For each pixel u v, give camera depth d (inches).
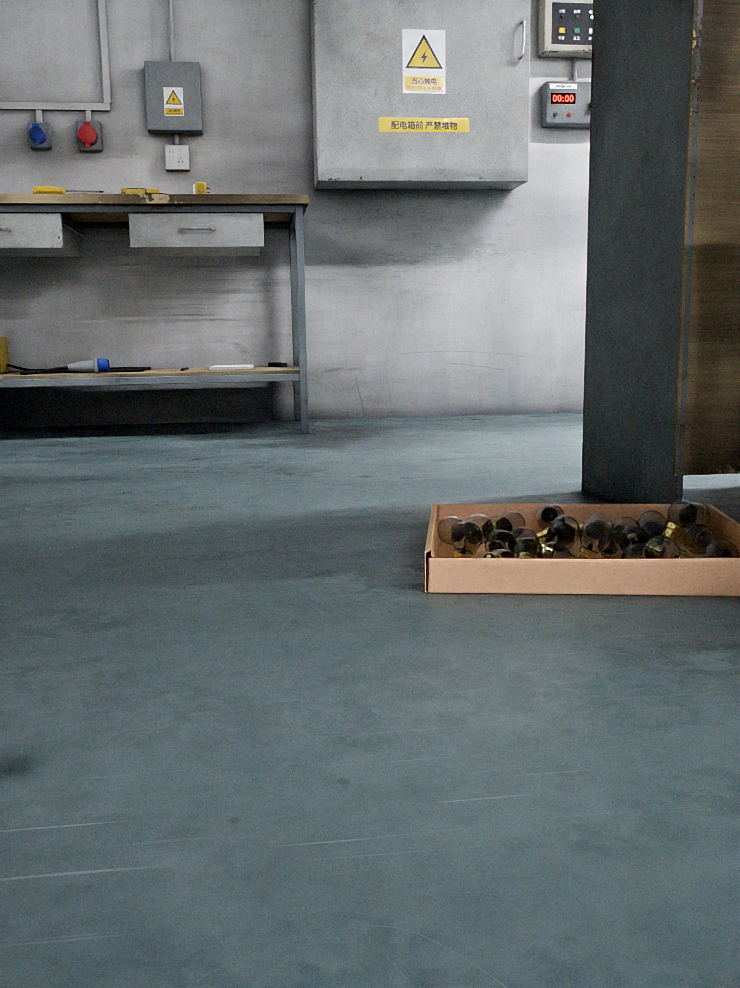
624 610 44.93
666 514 60.64
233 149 140.38
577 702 33.92
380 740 31.02
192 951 20.54
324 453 105.86
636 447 66.84
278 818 26.13
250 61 138.58
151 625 43.79
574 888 22.63
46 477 91.00
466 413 151.79
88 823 26.02
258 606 46.57
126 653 39.97
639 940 20.66
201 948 20.63
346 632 42.30
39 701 34.83
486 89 135.69
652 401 63.88
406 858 24.03
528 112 136.99
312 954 20.37
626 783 27.81
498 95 136.04
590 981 19.39
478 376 151.00
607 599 46.80
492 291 148.93
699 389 59.79
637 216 65.19
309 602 47.13
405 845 24.64
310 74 139.94
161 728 32.26
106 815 26.44
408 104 134.68
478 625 43.00
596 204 72.72
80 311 141.58
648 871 23.28
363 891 22.64
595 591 47.60
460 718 32.68
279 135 140.87
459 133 136.26
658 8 60.73
